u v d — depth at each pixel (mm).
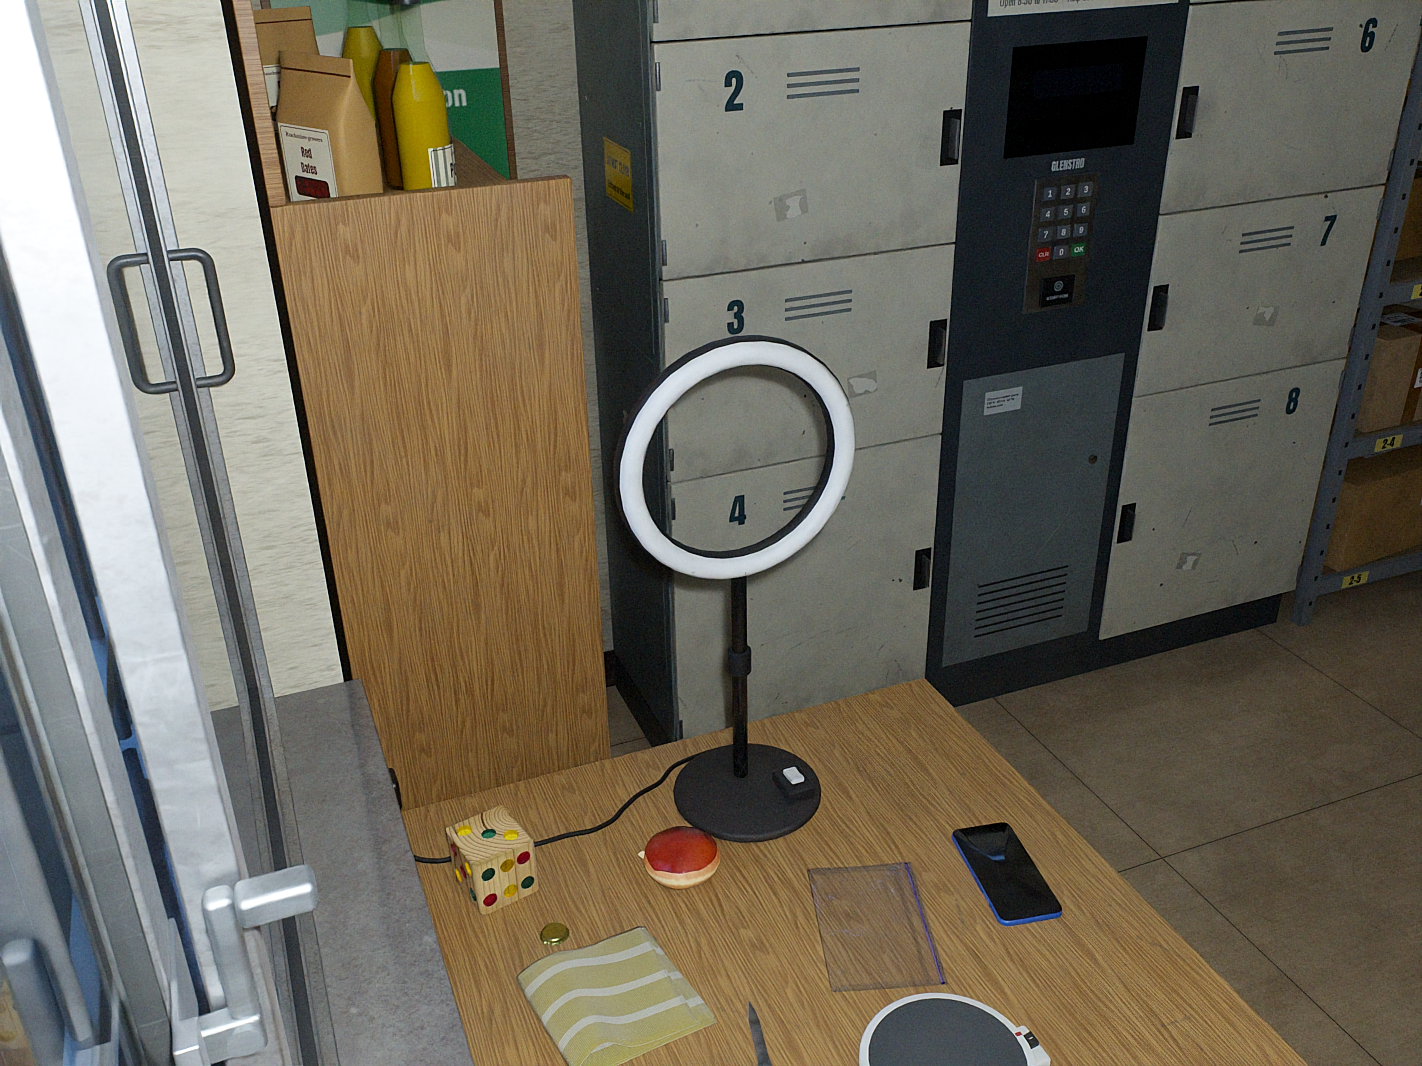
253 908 429
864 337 2517
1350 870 2594
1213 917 2485
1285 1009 2287
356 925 1124
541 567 1659
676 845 1443
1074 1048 1240
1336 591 3563
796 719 1719
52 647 380
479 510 1592
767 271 2378
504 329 1506
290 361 1583
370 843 1218
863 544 2734
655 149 2214
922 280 2512
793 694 2839
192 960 1092
